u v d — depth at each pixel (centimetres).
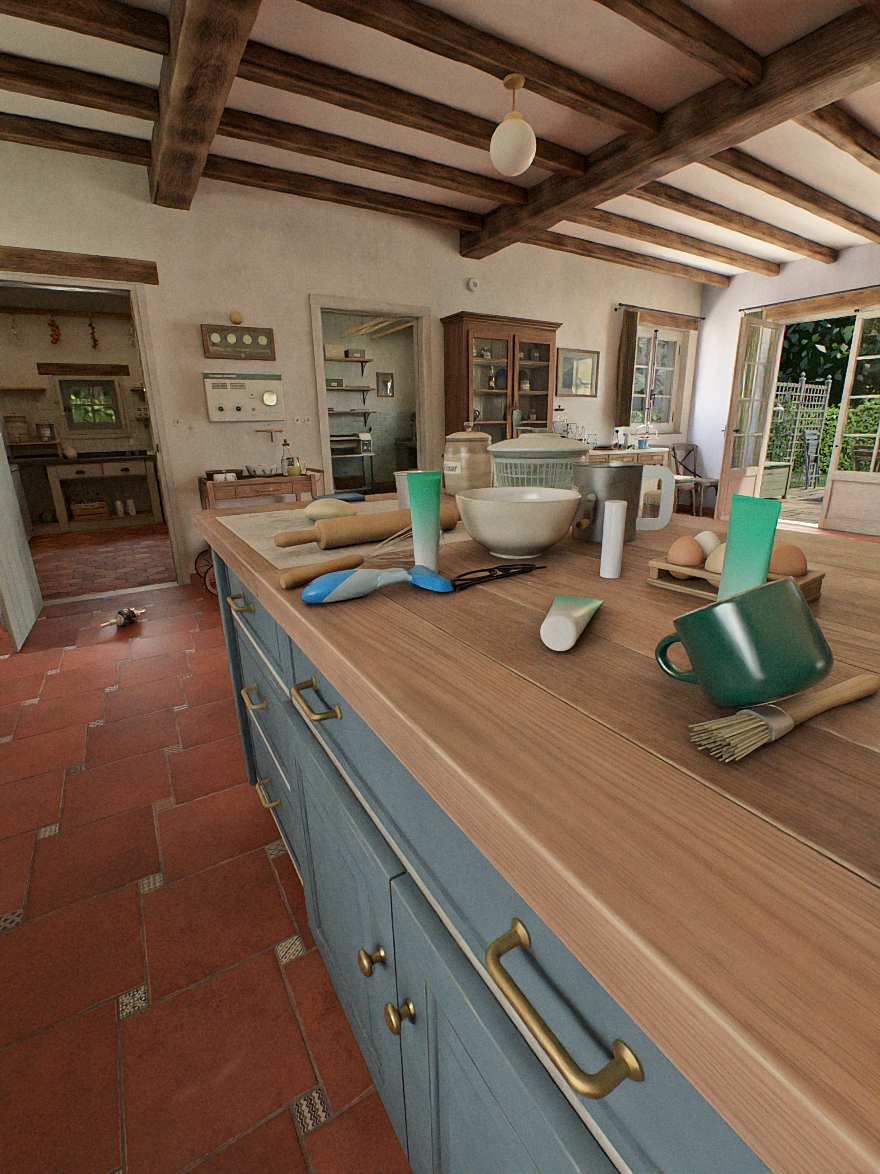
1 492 294.2
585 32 217.3
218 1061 93.2
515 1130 39.7
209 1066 92.4
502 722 36.3
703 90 255.2
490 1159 45.4
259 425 395.8
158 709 216.7
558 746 33.4
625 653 46.8
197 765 179.7
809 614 33.5
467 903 45.3
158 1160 79.5
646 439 569.4
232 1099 87.6
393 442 864.9
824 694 35.9
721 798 28.3
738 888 22.7
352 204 363.3
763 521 40.0
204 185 339.2
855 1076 15.7
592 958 23.2
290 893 128.9
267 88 250.9
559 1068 29.6
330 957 94.8
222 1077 90.8
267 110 269.0
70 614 333.9
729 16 207.1
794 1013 17.6
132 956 112.9
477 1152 47.9
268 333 378.7
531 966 37.8
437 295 445.3
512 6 202.8
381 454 858.8
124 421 658.4
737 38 219.7
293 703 92.7
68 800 162.5
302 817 92.8
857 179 350.4
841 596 60.8
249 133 272.3
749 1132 17.2
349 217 392.1
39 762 181.7
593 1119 34.2
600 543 90.5
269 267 372.2
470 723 36.2
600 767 31.2
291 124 281.5
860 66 203.9
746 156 318.9
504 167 239.7
